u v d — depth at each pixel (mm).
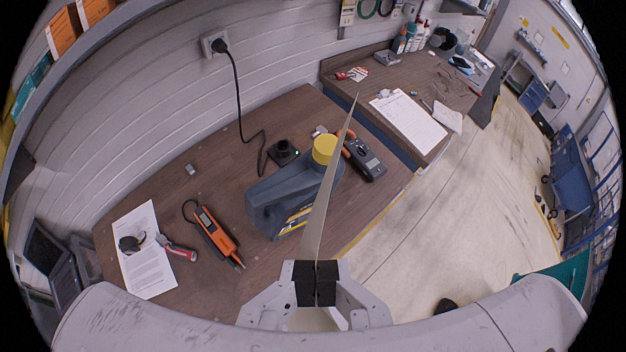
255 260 503
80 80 221
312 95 797
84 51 105
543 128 2361
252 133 691
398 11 751
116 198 524
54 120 197
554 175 1398
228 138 677
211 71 513
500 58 2884
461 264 1314
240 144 668
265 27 513
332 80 823
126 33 252
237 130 695
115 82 313
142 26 272
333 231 553
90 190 410
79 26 103
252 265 496
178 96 492
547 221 1493
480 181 1706
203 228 513
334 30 694
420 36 956
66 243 354
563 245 1278
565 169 1181
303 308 130
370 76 863
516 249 1346
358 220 571
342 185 620
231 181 604
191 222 523
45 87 69
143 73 362
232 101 658
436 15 1052
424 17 846
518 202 1614
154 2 140
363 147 646
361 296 66
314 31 641
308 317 122
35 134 141
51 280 224
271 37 557
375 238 1414
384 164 664
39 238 191
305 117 738
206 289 452
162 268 458
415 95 821
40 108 132
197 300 433
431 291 1222
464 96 896
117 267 428
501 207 1575
